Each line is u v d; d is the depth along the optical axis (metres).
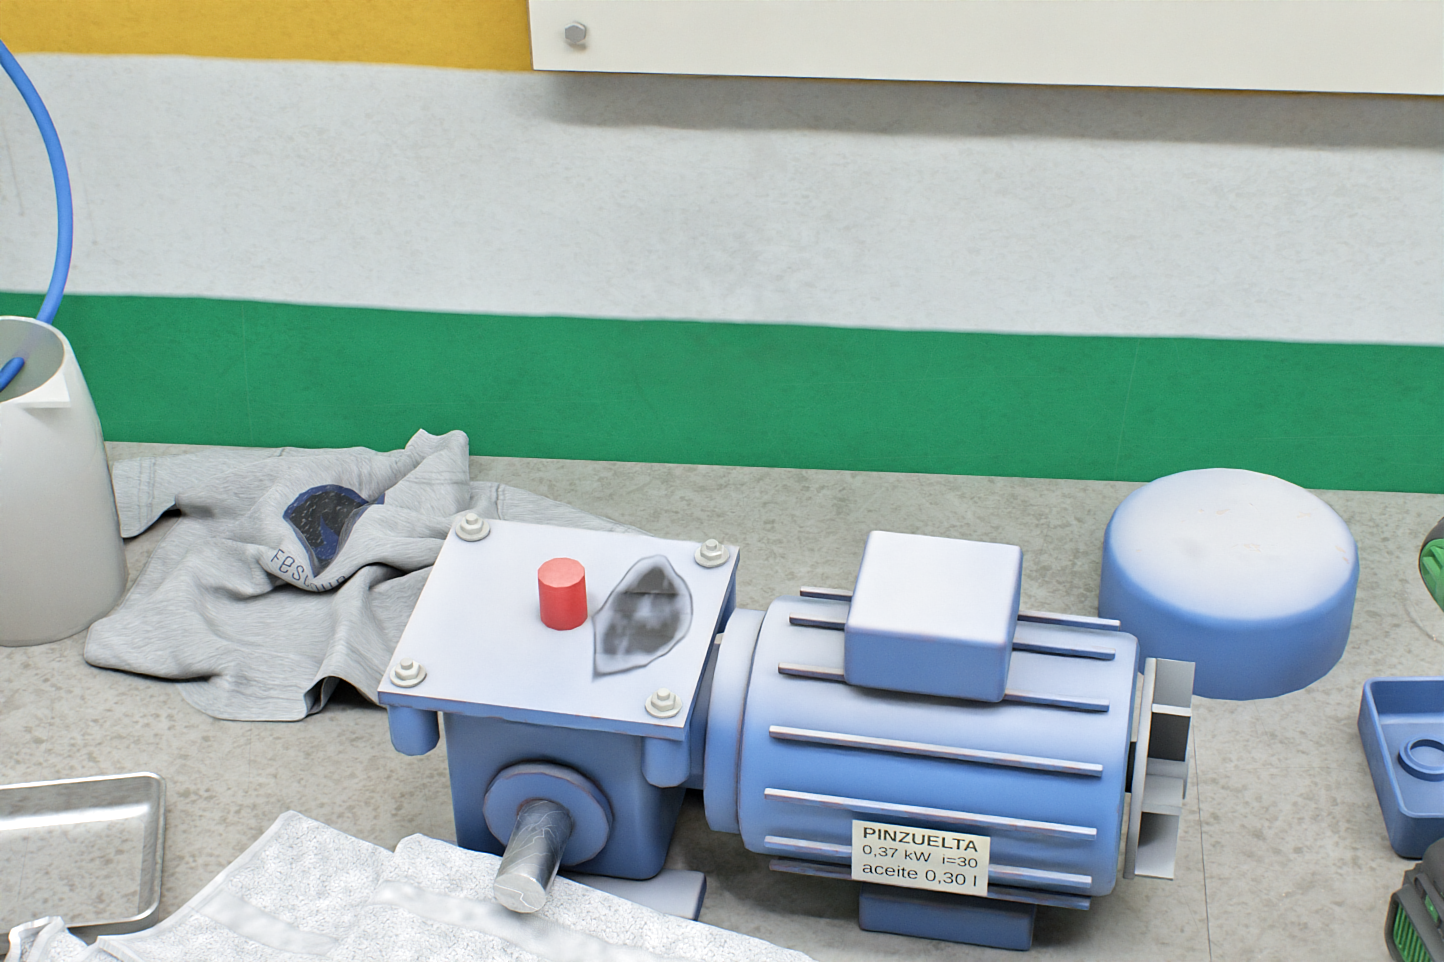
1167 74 1.309
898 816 1.144
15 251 1.461
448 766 1.209
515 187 1.407
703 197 1.400
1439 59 1.291
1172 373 1.441
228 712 1.337
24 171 1.429
